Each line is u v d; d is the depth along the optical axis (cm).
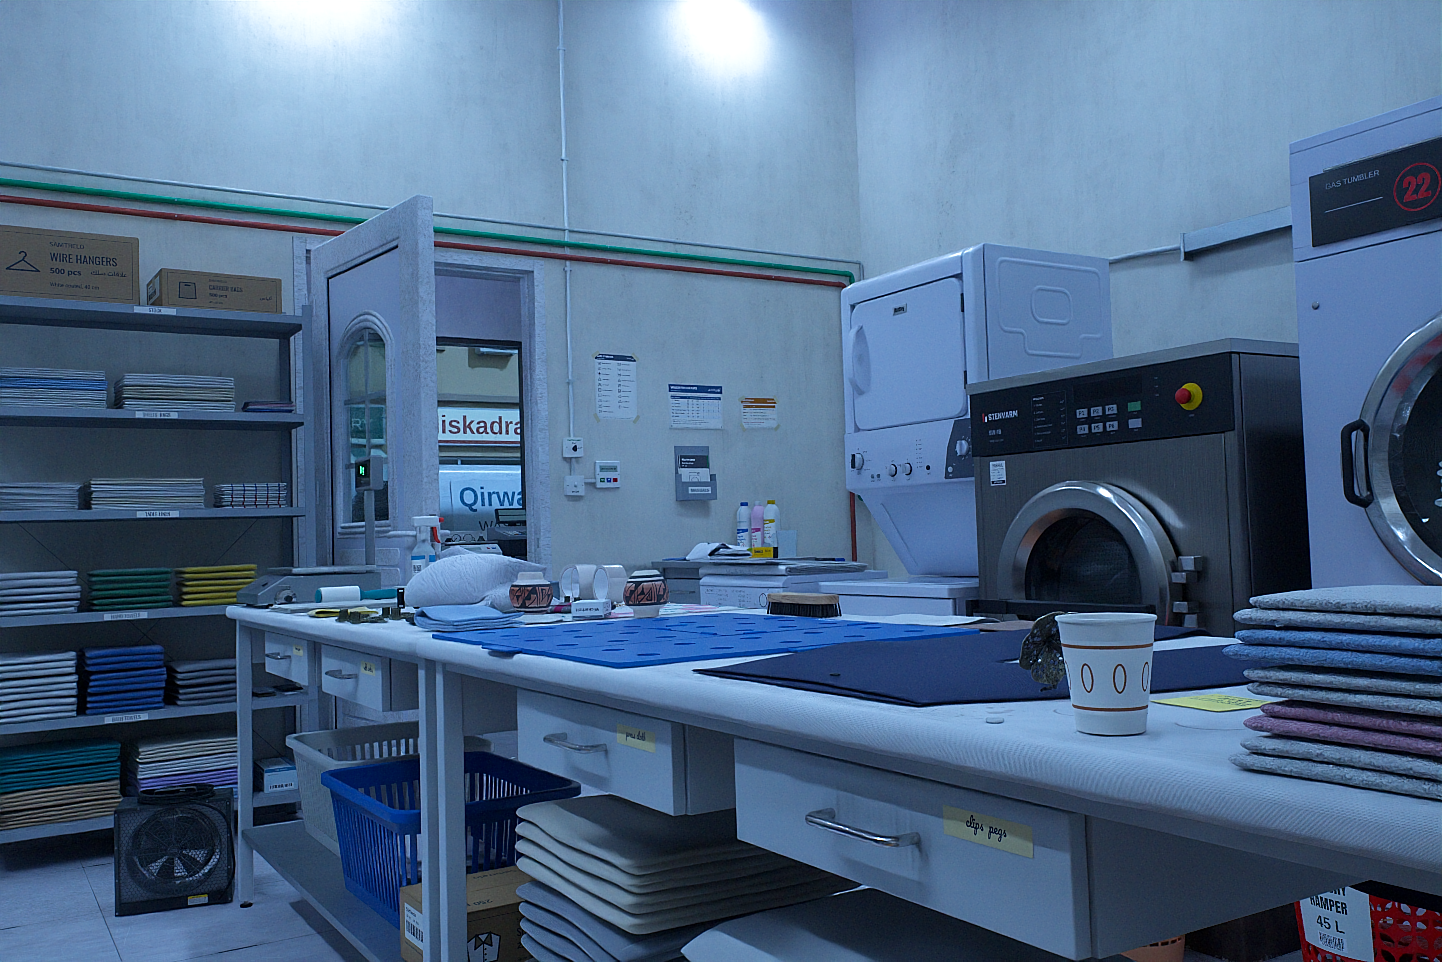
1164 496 313.0
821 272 622.2
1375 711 71.1
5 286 405.3
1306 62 430.3
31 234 410.1
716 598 493.4
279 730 476.4
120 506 417.2
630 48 575.4
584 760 161.4
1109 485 322.6
